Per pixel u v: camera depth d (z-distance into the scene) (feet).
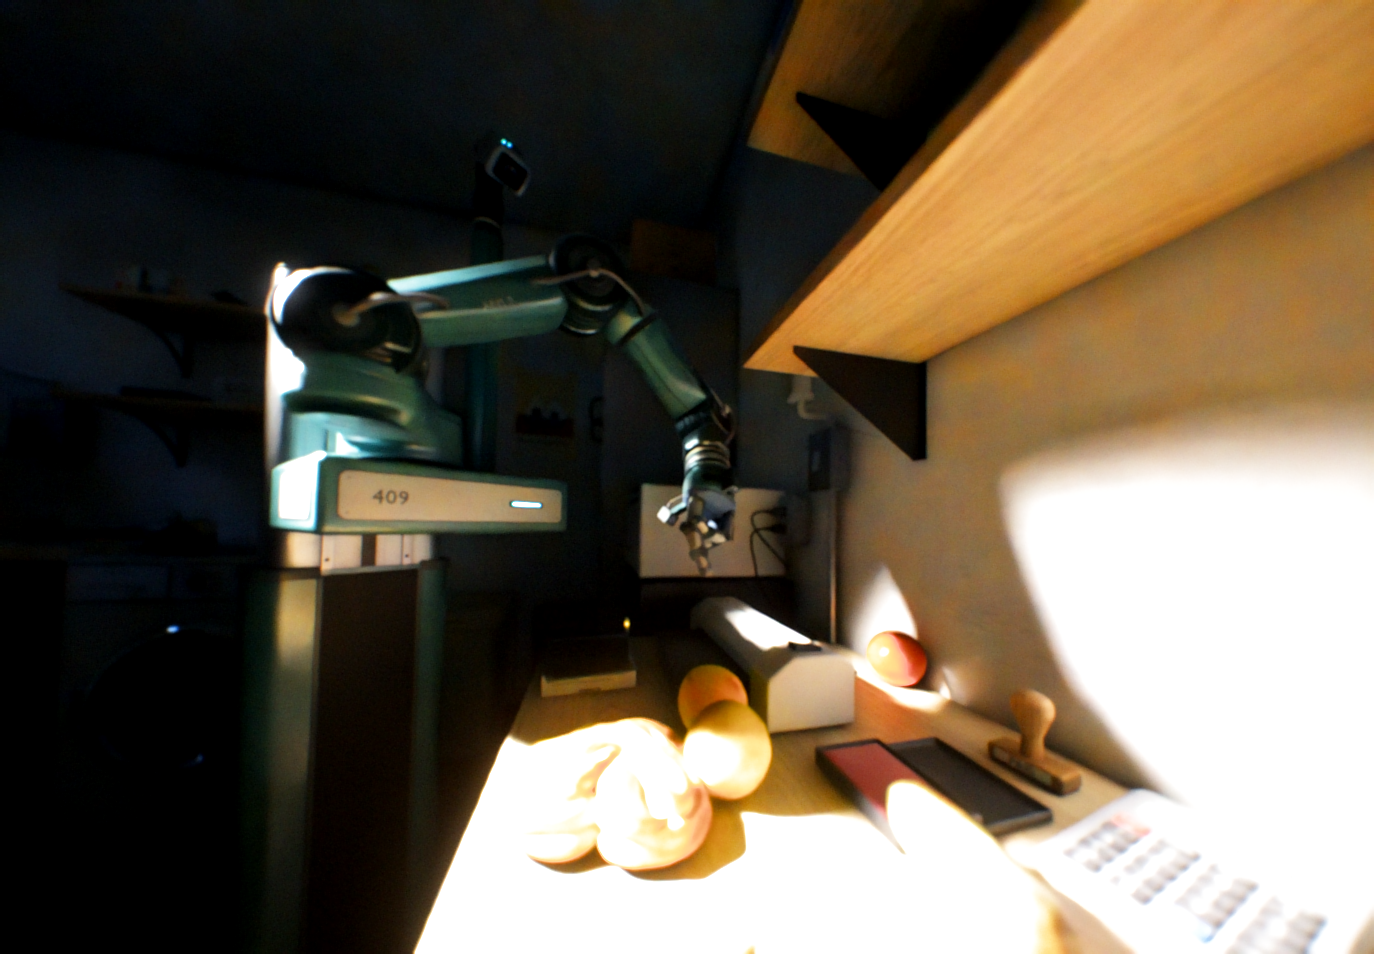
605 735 1.059
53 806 3.319
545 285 1.359
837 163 2.104
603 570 3.980
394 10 3.593
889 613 2.060
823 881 0.807
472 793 4.449
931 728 1.433
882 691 1.749
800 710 1.369
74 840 3.351
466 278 1.244
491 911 0.733
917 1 1.451
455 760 4.809
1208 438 1.000
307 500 1.195
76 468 4.801
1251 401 0.935
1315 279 0.856
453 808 4.213
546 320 1.429
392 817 1.871
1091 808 1.035
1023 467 1.432
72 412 4.692
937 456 1.795
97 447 4.854
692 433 1.708
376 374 1.096
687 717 1.277
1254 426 0.930
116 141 4.909
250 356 5.265
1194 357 1.027
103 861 3.393
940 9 1.472
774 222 3.576
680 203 5.698
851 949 0.678
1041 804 1.009
